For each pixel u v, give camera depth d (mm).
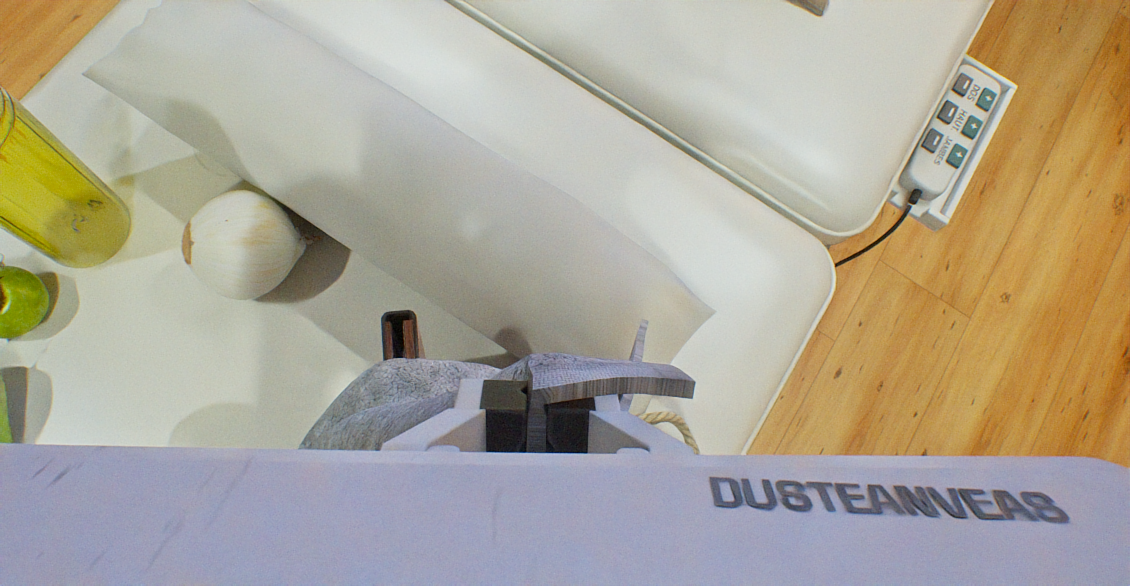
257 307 644
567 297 541
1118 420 1374
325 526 103
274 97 566
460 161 558
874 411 1330
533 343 560
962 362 1372
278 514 105
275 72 573
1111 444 1361
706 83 749
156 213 656
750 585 94
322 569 95
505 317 556
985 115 880
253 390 626
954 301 1402
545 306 544
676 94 744
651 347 583
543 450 167
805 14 781
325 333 644
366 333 648
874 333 1368
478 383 167
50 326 622
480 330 591
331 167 559
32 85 1323
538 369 166
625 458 122
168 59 585
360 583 93
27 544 98
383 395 436
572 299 541
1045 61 1567
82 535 100
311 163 562
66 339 620
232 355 631
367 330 649
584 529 104
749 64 759
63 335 621
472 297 560
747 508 109
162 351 626
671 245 699
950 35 798
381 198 555
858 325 1369
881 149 752
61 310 626
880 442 1316
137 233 649
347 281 658
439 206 550
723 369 674
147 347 626
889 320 1378
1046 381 1379
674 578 95
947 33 798
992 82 892
